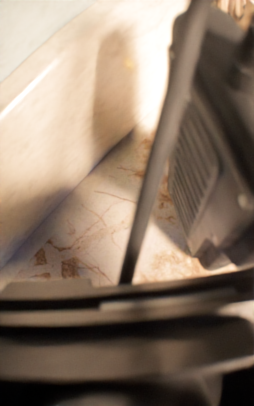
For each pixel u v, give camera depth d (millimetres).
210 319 73
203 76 80
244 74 63
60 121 156
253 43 55
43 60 126
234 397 78
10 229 188
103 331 73
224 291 88
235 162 74
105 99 170
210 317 73
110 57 147
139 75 176
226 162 77
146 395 55
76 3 127
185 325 74
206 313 73
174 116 74
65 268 204
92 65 143
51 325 73
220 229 100
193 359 59
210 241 129
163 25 156
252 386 72
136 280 192
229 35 75
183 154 116
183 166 123
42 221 212
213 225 108
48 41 129
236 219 82
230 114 72
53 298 90
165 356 62
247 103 68
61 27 133
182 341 67
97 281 197
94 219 208
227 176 79
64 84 139
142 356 63
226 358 57
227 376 76
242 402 78
